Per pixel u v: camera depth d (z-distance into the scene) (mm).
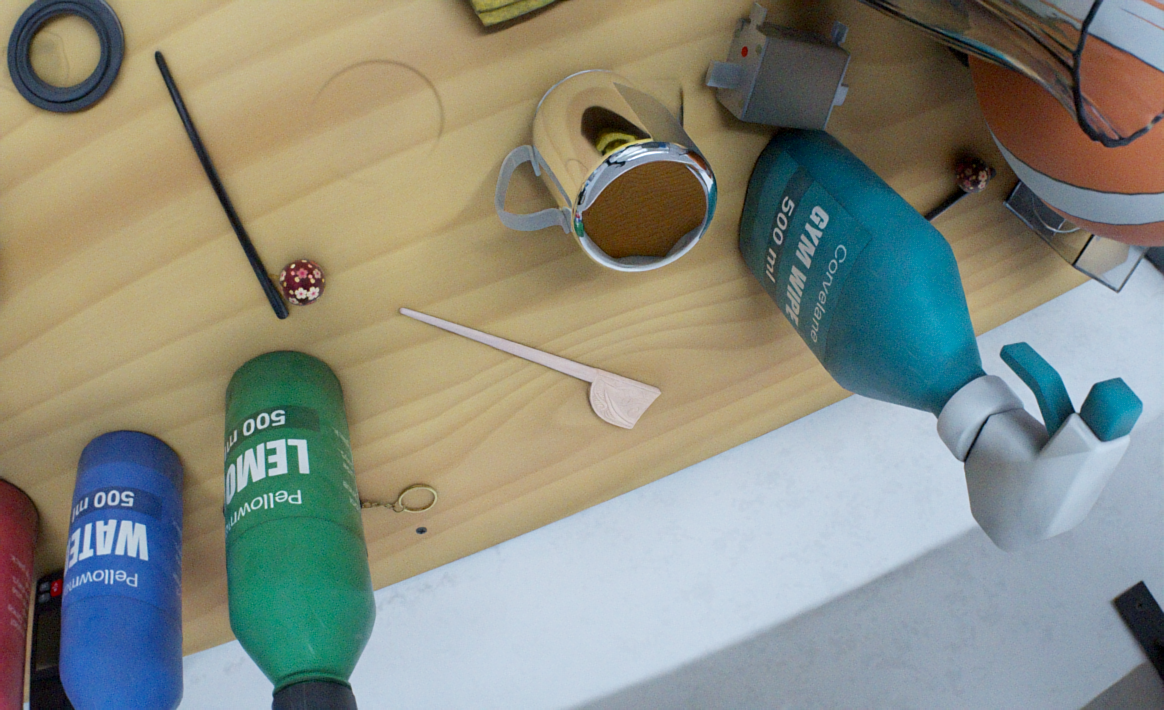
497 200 367
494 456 535
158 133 342
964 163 474
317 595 325
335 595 330
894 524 526
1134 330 567
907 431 573
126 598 354
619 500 601
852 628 485
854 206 377
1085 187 319
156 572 379
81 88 309
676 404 552
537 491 569
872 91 435
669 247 349
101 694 318
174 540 410
